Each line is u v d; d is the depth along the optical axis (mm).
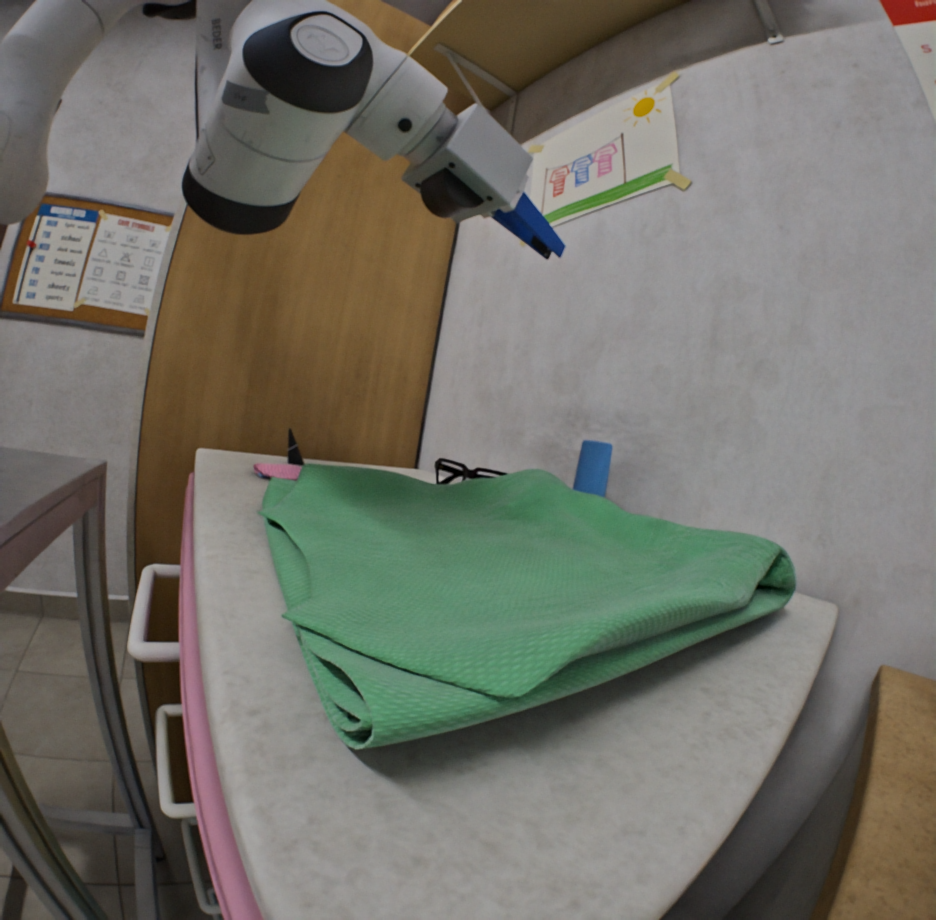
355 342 780
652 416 471
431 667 113
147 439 589
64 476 353
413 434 883
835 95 248
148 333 567
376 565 229
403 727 84
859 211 262
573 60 603
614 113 526
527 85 710
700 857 65
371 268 773
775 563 233
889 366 254
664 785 93
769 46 298
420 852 68
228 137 204
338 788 84
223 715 100
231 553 223
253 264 646
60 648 1013
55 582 1175
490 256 769
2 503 229
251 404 685
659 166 465
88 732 745
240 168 225
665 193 461
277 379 705
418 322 851
